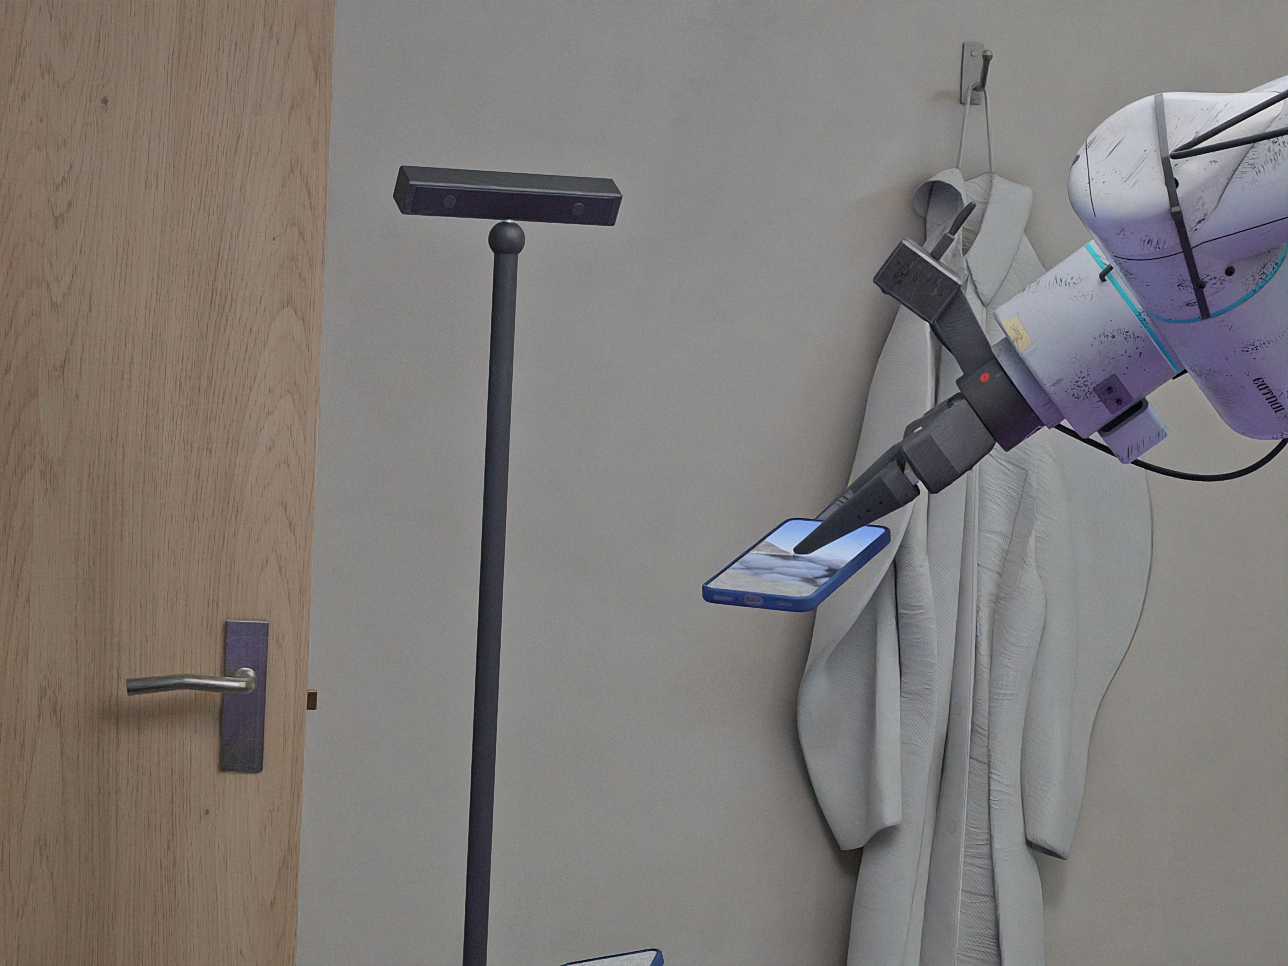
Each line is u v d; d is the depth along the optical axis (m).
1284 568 3.583
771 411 3.480
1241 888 3.597
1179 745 3.575
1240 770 3.588
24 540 3.189
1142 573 3.554
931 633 3.402
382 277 3.404
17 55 3.160
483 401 3.429
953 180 3.411
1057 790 3.446
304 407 3.225
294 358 3.221
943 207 3.479
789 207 3.469
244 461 3.219
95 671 3.208
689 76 3.444
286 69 3.202
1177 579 3.564
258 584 3.228
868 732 3.472
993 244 3.452
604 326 3.445
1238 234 1.810
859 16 3.469
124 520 3.203
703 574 3.478
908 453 1.961
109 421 3.195
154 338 3.198
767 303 3.472
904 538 3.413
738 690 3.492
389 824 3.440
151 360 3.198
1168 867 3.582
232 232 3.203
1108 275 1.970
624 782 3.478
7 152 3.164
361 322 3.404
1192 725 3.576
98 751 3.213
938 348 3.472
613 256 3.442
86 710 3.209
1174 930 3.587
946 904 3.432
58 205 3.175
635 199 3.442
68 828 3.213
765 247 3.468
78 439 3.192
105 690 3.210
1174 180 1.800
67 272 3.180
